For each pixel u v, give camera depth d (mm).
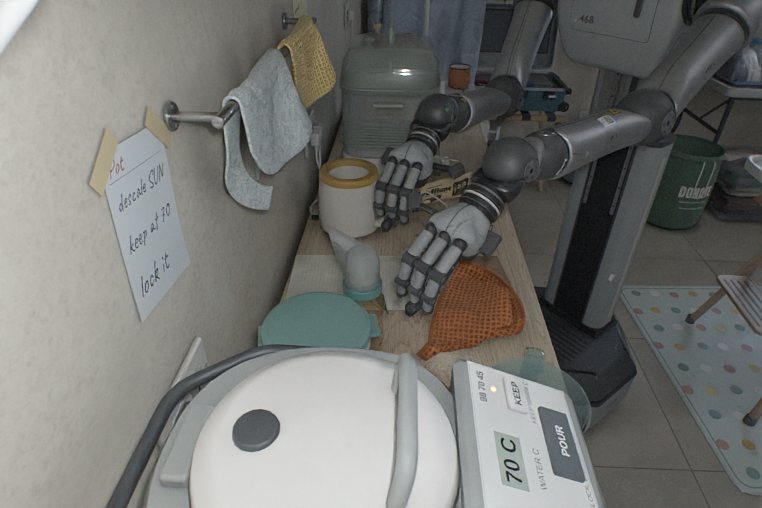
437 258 656
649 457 1588
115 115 381
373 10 2330
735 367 1906
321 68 836
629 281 2361
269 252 861
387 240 1063
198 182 546
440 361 778
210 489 296
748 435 1652
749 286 1803
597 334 1676
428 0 2205
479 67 3108
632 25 1069
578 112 3411
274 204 882
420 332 831
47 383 316
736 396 1789
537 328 841
